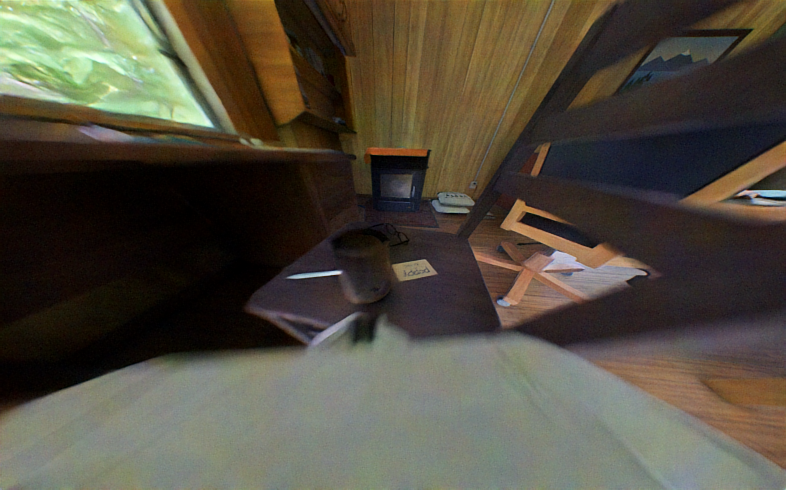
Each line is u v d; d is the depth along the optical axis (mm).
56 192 351
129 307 510
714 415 399
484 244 1177
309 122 1238
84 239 388
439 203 1867
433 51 1322
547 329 135
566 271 818
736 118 93
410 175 1442
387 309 244
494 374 58
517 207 630
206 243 693
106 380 51
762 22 1097
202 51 550
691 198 297
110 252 425
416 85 1478
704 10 123
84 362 438
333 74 1448
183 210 556
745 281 65
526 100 1484
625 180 358
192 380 52
